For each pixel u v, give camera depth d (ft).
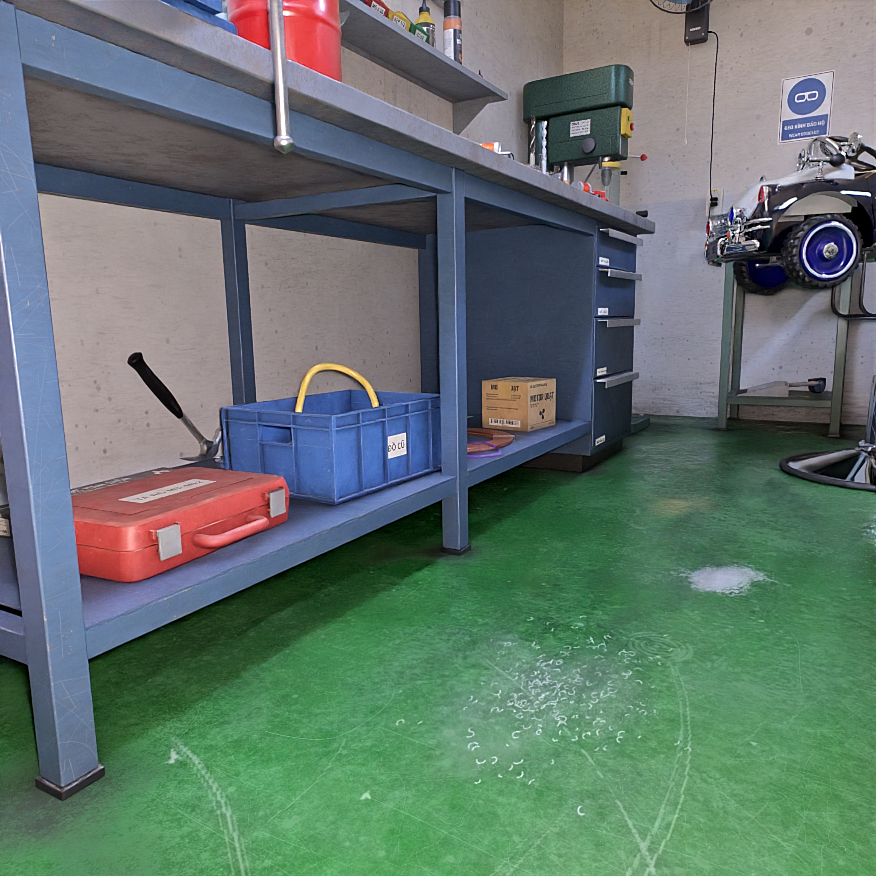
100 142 3.925
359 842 2.320
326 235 6.876
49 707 2.526
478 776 2.639
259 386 6.442
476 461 5.528
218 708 3.139
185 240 5.635
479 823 2.396
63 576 2.503
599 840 2.311
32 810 2.514
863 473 6.994
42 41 2.345
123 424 5.266
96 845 2.338
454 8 8.043
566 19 11.994
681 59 11.194
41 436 2.401
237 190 5.372
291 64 3.083
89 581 3.087
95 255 4.987
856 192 6.376
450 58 7.672
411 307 8.549
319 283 7.061
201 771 2.703
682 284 11.684
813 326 10.823
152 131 3.714
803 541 5.291
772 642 3.676
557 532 5.609
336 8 3.443
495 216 6.949
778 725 2.939
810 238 6.435
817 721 2.965
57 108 3.311
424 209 6.429
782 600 4.211
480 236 7.953
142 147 4.043
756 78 10.717
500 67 10.139
